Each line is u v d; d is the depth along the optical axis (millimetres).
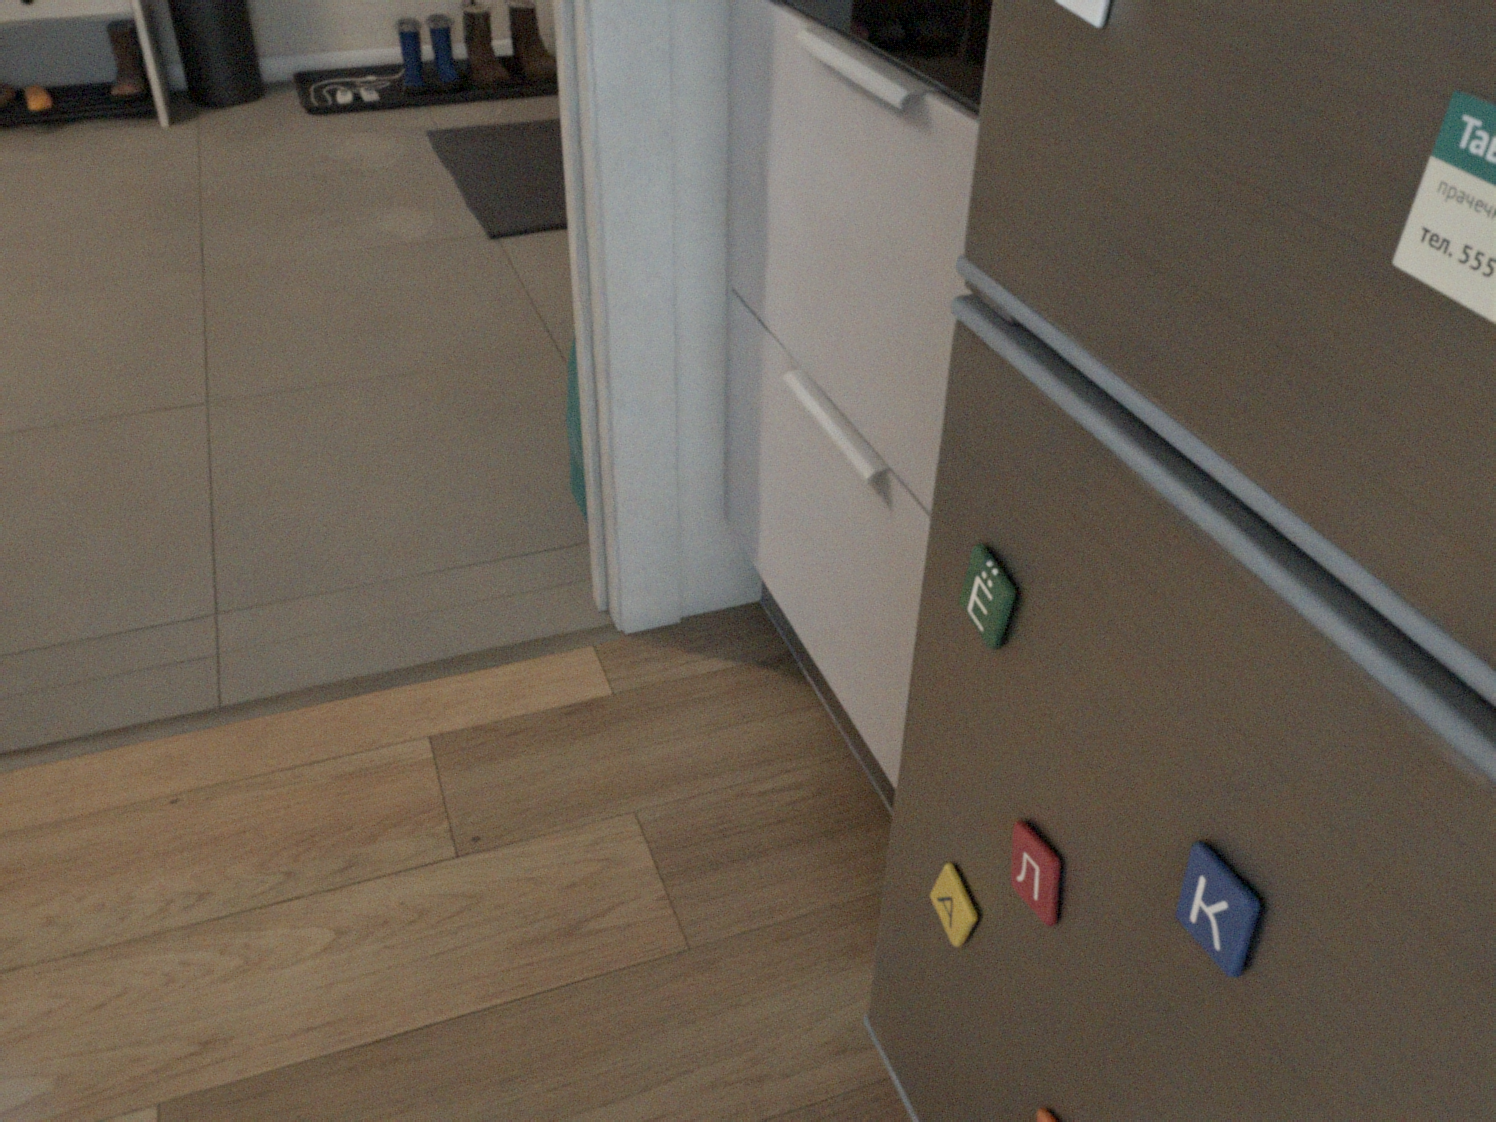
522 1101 1078
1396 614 418
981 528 687
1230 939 529
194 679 1514
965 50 810
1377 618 446
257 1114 1062
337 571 1698
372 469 1911
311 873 1276
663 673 1540
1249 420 469
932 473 983
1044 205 569
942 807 811
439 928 1225
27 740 1422
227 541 1750
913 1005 932
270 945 1203
